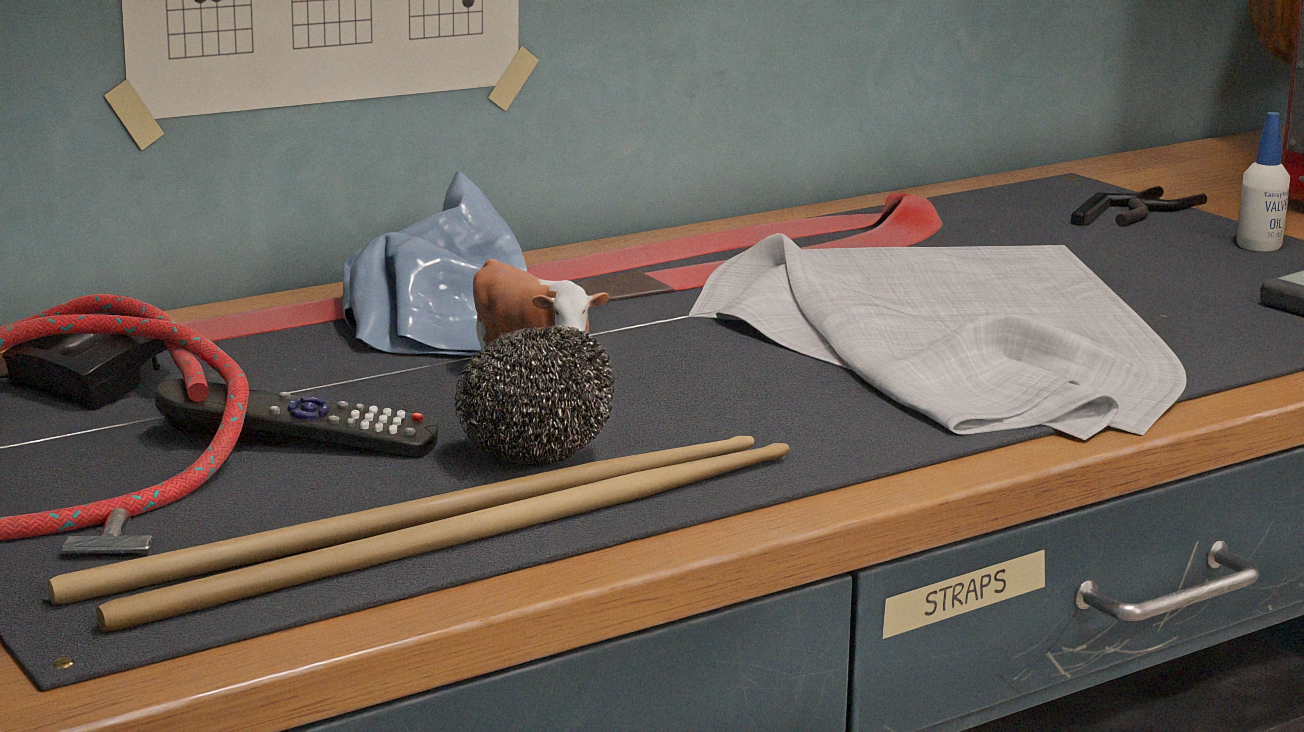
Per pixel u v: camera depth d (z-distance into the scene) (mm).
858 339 1362
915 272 1533
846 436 1230
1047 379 1288
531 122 1591
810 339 1395
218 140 1458
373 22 1495
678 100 1659
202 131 1449
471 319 1380
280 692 955
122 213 1435
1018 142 1872
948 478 1180
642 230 1676
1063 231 1659
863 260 1571
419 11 1513
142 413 1257
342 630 995
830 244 1616
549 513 1100
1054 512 1207
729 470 1166
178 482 1127
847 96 1751
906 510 1141
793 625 1124
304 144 1494
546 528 1100
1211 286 1521
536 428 1151
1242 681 1620
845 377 1328
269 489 1147
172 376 1320
